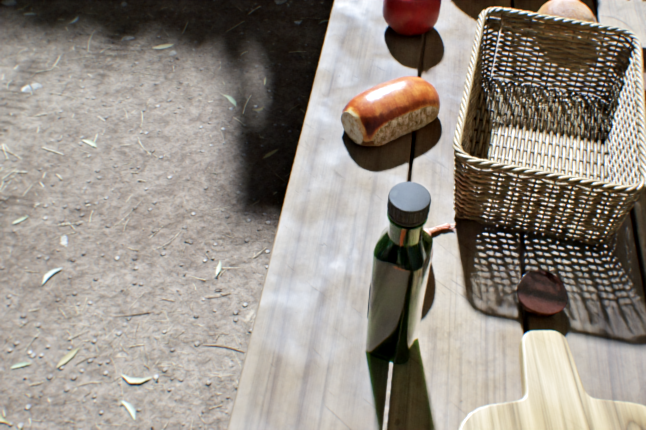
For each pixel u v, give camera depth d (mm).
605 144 1023
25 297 1687
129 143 2043
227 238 1844
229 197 1935
